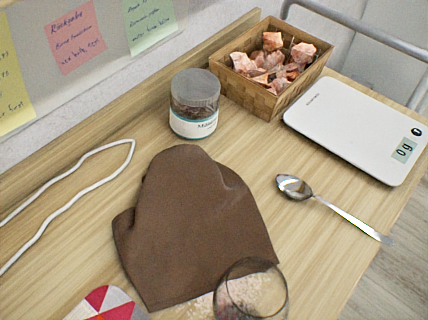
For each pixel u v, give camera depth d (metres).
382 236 0.615
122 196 0.645
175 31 0.732
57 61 0.554
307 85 0.839
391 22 1.619
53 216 0.610
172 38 0.752
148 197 0.611
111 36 0.614
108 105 0.696
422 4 1.509
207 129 0.714
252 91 0.746
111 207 0.631
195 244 0.593
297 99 0.816
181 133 0.719
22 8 0.477
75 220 0.613
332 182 0.682
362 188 0.676
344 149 0.709
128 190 0.653
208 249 0.588
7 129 0.535
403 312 1.423
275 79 0.791
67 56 0.563
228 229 0.611
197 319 0.526
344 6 1.450
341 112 0.771
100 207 0.630
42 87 0.561
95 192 0.648
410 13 1.554
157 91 0.769
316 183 0.679
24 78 0.530
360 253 0.598
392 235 1.624
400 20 1.591
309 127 0.740
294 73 0.813
